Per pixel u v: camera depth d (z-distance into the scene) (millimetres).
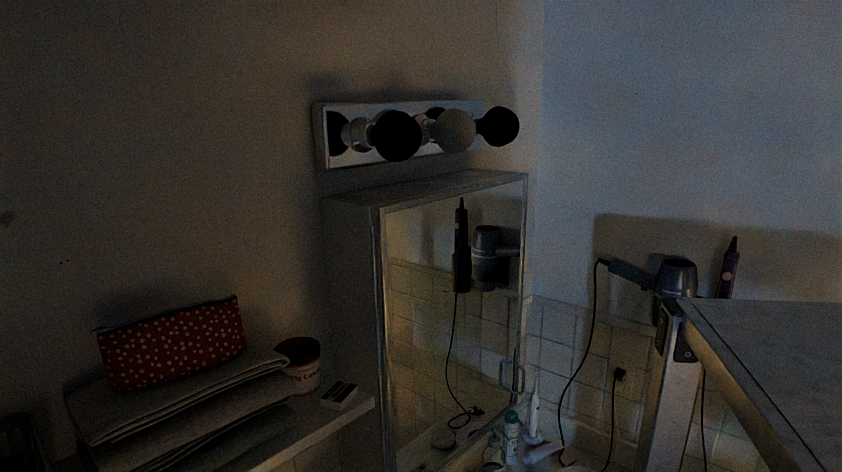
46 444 579
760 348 375
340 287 862
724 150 1065
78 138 550
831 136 917
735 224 1088
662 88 1119
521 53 1216
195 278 700
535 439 1527
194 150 662
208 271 713
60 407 587
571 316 1438
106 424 497
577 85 1253
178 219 664
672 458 502
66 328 579
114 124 578
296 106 769
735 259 1057
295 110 769
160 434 526
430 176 1041
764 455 286
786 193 1001
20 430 552
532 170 1370
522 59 1225
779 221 1024
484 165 1189
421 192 863
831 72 887
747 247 1082
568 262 1400
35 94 505
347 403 723
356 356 883
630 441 1400
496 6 1103
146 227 633
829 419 283
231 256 736
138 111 596
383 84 896
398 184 951
